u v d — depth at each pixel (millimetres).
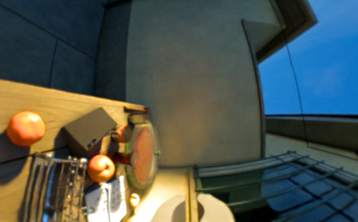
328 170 390
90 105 291
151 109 979
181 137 945
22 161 99
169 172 856
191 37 968
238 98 908
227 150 901
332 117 939
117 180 347
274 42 1138
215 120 922
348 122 470
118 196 335
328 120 684
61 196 153
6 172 71
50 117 166
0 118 75
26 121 97
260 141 871
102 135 260
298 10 648
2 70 257
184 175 793
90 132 234
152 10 1024
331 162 439
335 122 598
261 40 1222
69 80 740
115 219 280
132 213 420
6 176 69
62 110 197
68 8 599
